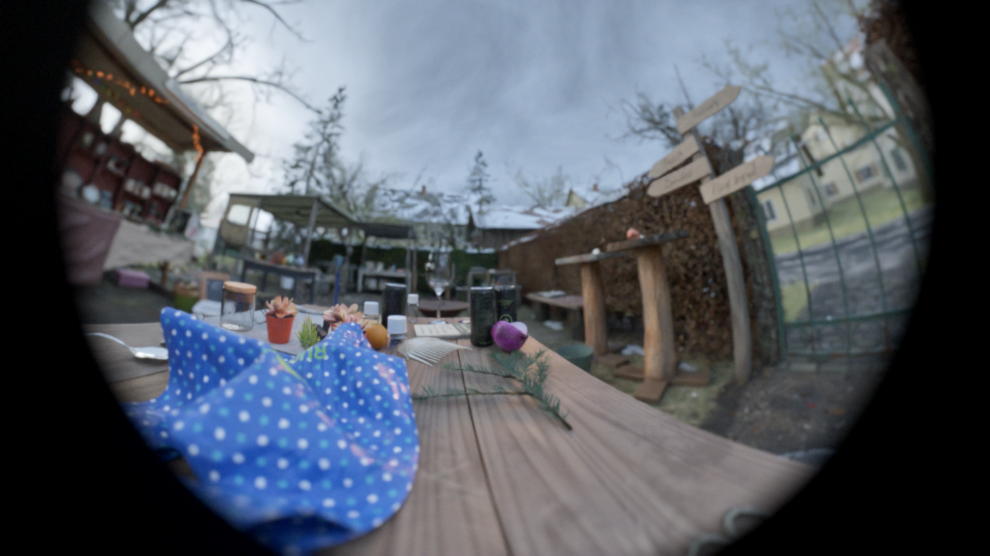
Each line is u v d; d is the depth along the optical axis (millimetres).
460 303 2701
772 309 635
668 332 990
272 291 3163
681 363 1021
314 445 59
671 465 55
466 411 165
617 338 1886
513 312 439
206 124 1246
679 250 1553
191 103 1011
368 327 329
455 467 86
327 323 319
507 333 348
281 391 79
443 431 129
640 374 1011
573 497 54
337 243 6522
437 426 136
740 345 656
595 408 150
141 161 838
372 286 5706
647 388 832
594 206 2757
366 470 61
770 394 349
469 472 82
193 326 74
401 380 176
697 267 1355
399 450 95
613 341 1824
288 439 53
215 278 1294
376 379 161
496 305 451
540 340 2223
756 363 610
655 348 983
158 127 1142
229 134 1567
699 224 1501
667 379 844
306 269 2129
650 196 1852
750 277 874
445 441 116
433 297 5937
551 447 106
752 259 847
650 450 76
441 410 164
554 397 185
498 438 122
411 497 54
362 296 5031
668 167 1453
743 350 626
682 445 68
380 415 125
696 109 1187
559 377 234
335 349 176
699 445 60
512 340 341
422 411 158
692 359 1012
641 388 851
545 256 4039
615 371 1143
